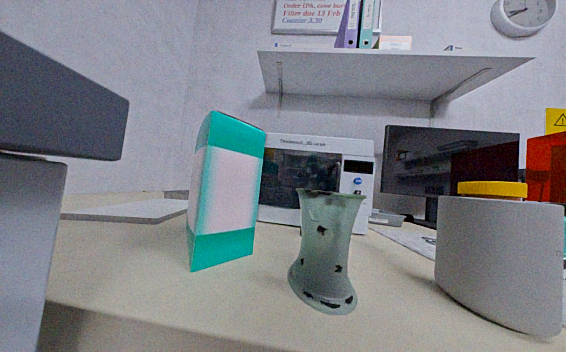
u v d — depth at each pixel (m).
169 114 0.673
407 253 0.220
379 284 0.135
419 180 0.494
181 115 0.745
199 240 0.126
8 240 0.053
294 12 0.715
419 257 0.210
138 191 0.570
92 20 0.399
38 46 0.321
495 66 0.459
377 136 0.659
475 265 0.110
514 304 0.095
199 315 0.086
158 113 0.619
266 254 0.170
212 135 0.130
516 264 0.096
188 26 0.730
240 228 0.153
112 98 0.063
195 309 0.090
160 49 0.598
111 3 0.434
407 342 0.083
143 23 0.525
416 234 0.335
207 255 0.131
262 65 0.551
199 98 0.742
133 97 0.518
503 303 0.098
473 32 0.649
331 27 0.695
